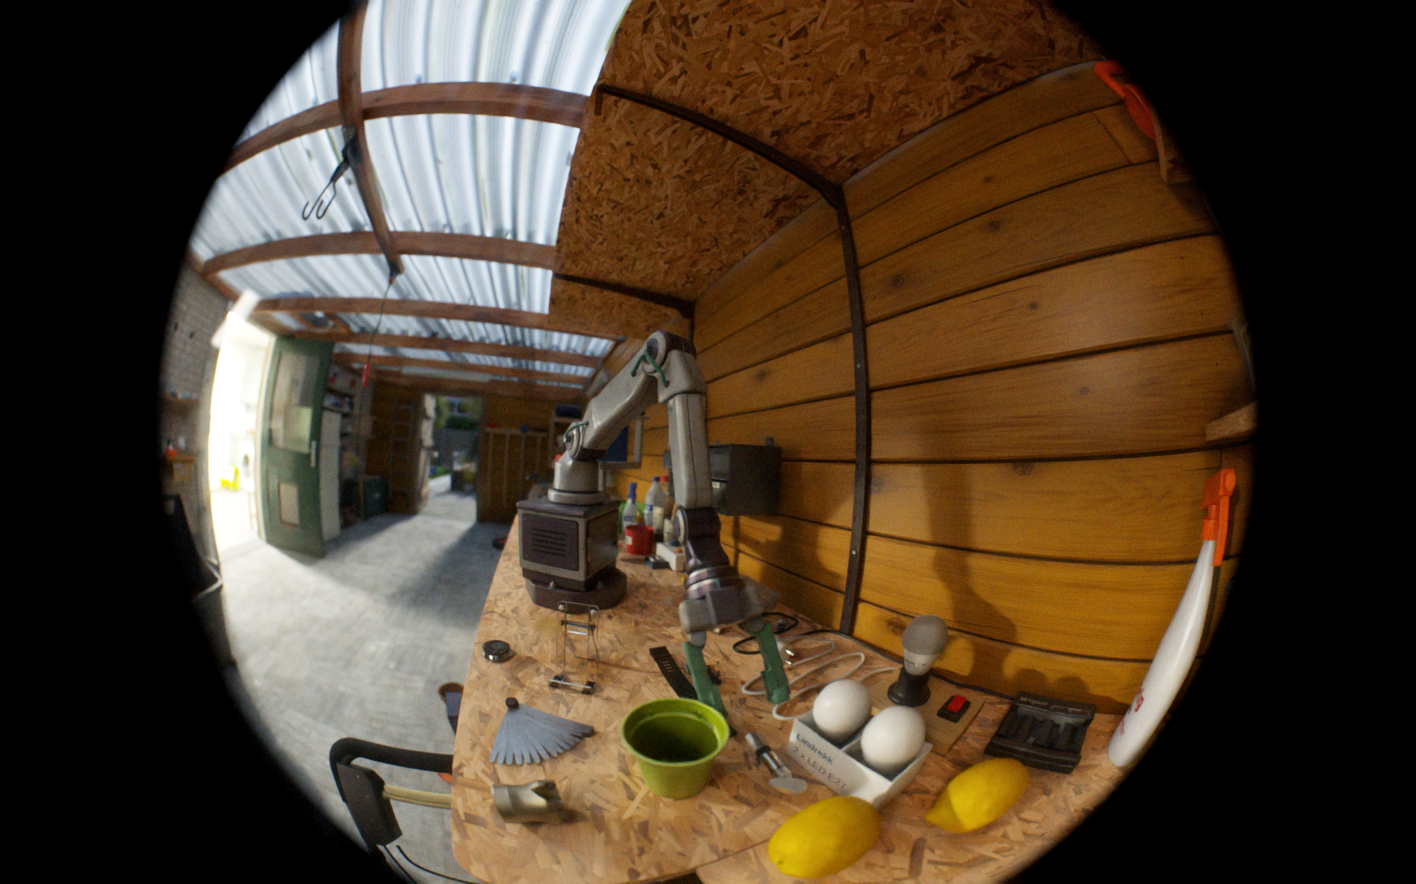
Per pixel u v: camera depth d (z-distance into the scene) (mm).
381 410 3770
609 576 681
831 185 597
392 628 1224
